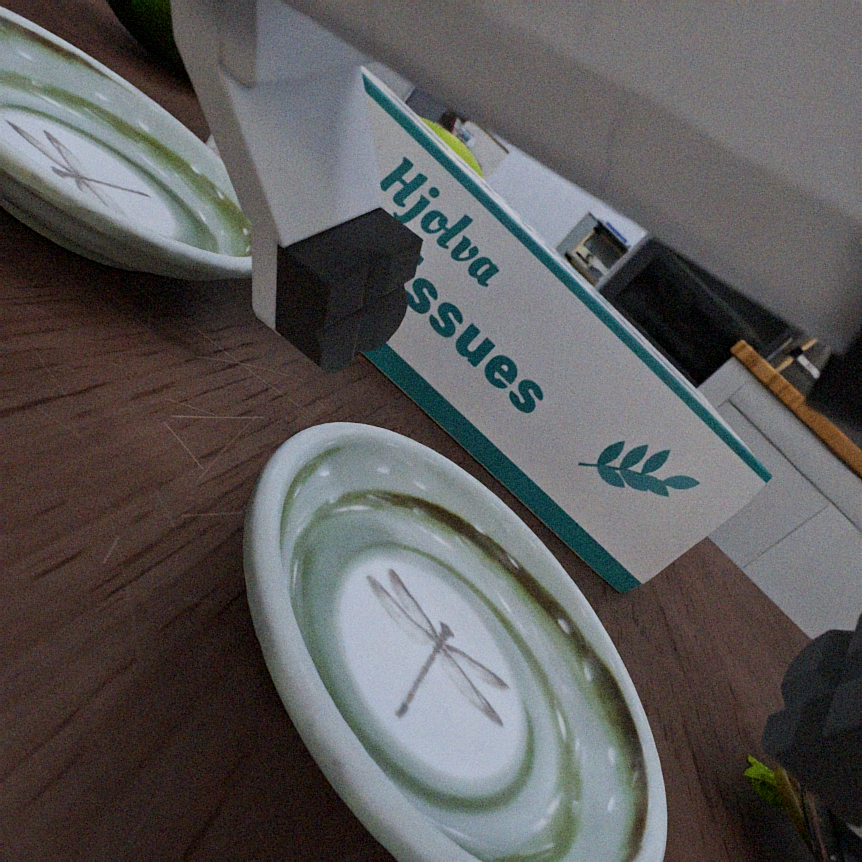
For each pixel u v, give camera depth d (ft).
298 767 0.300
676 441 0.703
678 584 1.006
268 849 0.263
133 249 0.427
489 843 0.300
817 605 3.264
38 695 0.244
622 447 0.717
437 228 0.684
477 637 0.437
